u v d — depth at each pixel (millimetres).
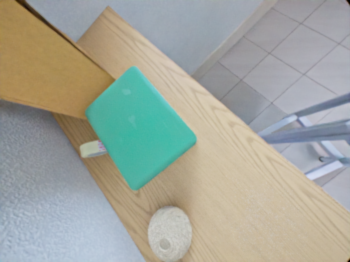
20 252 144
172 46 689
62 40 161
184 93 262
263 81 1081
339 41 999
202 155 239
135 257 231
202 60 1023
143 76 197
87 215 221
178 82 267
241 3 830
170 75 274
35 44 156
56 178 228
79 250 181
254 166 218
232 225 214
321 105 697
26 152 223
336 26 1016
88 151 232
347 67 968
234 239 211
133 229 251
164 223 187
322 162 930
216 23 801
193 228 227
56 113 334
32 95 180
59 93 208
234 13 855
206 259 217
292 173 205
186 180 240
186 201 235
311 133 388
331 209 190
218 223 219
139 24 489
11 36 143
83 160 297
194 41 783
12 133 230
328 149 822
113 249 214
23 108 287
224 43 1033
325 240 188
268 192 209
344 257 180
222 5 723
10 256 137
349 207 872
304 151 960
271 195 207
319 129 358
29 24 139
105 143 197
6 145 210
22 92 171
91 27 343
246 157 222
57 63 183
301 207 197
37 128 275
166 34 606
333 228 187
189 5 578
